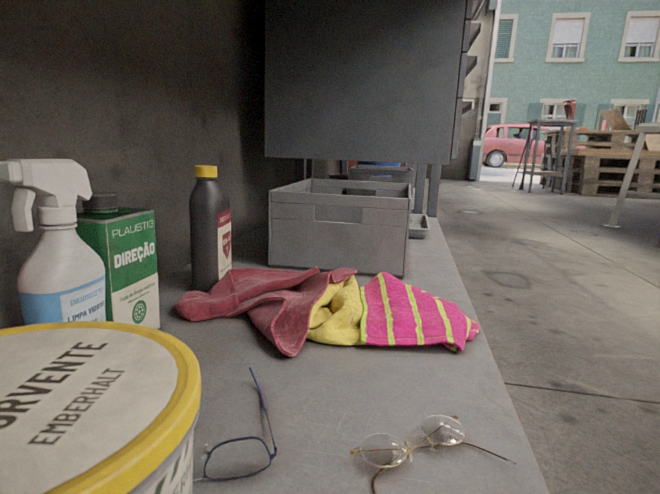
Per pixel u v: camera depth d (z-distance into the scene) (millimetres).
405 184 1249
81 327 277
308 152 1260
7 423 183
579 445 680
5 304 576
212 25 1091
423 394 485
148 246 582
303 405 456
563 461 643
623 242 2283
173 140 949
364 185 1270
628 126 5324
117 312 533
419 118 1187
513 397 803
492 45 6069
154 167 885
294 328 601
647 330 1140
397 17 1144
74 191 437
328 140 1242
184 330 624
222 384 489
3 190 561
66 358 237
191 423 202
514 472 374
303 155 1264
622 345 1043
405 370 535
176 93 947
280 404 456
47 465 161
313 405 456
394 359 562
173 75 931
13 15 559
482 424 437
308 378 508
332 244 916
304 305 616
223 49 1162
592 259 1887
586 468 631
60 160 421
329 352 574
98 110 717
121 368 229
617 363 952
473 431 425
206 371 516
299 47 1202
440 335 579
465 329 608
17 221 393
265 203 1607
